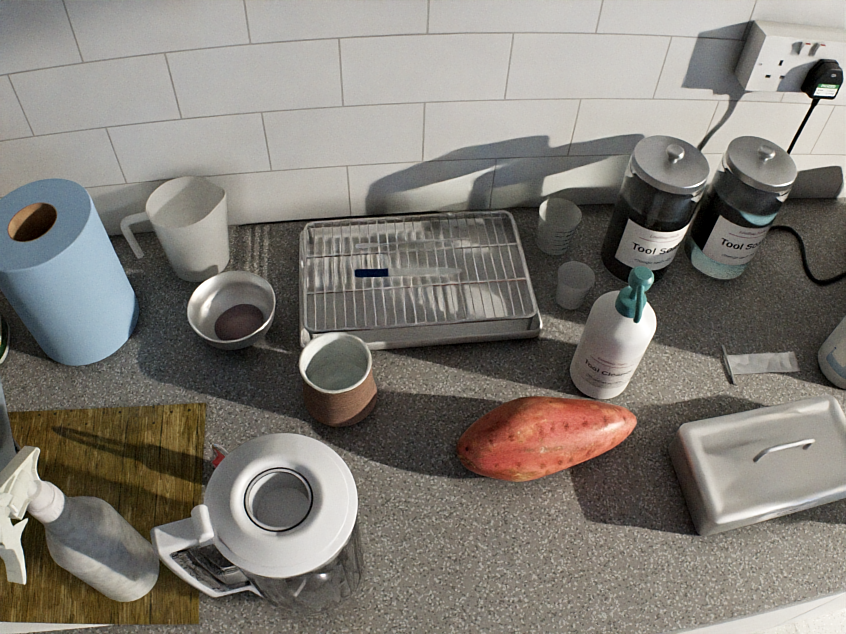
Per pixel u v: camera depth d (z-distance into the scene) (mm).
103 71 738
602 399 827
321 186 937
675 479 765
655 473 769
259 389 818
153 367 829
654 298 925
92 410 784
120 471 739
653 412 818
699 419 813
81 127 796
